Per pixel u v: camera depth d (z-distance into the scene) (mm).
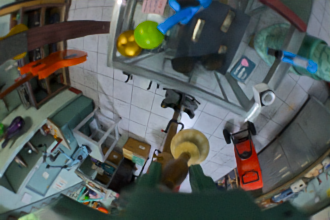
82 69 1405
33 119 908
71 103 1482
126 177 1831
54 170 1275
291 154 928
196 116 1473
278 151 1165
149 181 75
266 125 1303
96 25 584
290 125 1094
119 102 1615
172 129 631
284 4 110
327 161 399
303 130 852
